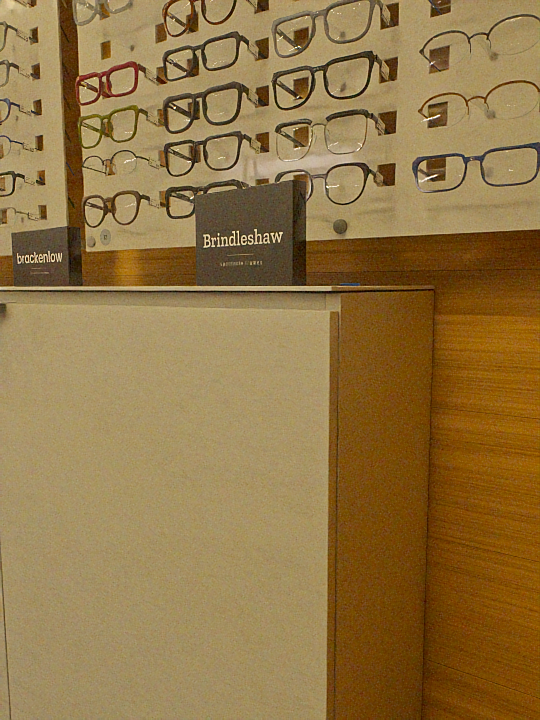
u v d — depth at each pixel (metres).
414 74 0.723
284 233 0.667
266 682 0.711
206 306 0.728
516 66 0.661
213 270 0.753
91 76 0.935
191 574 0.761
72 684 0.925
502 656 0.860
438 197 0.723
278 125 0.765
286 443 0.660
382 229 0.766
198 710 0.779
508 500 0.833
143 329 0.762
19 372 0.916
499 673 0.865
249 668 0.724
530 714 0.847
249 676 0.725
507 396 0.819
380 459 0.740
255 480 0.689
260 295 0.683
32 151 1.102
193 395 0.727
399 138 0.741
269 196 0.677
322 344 0.622
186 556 0.762
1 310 0.925
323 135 0.797
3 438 0.958
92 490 0.850
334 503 0.650
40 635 0.958
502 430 0.827
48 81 1.083
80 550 0.879
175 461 0.755
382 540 0.763
